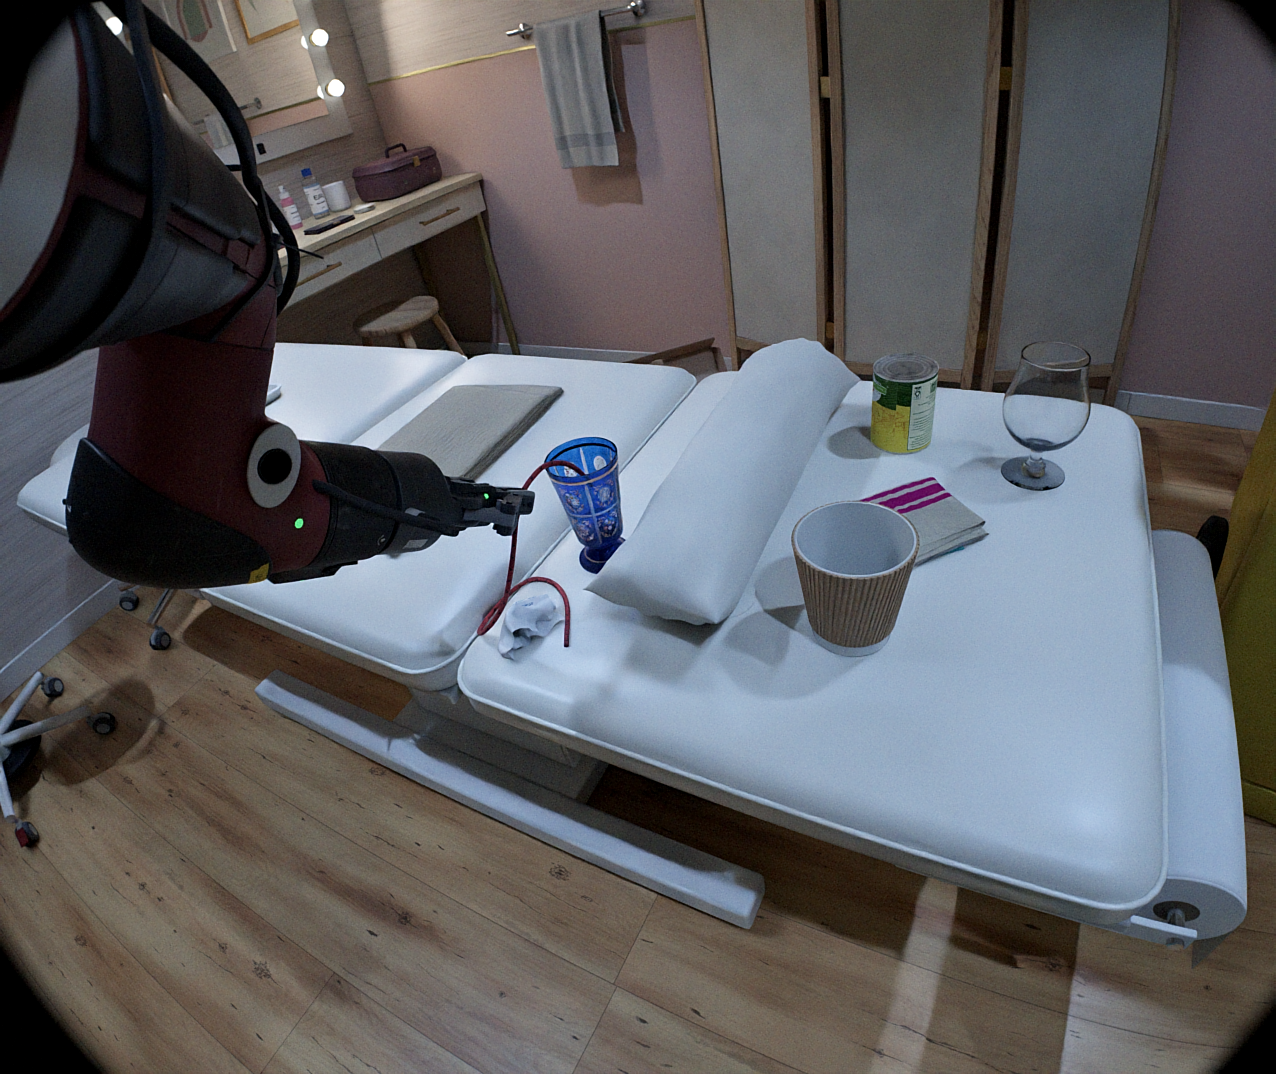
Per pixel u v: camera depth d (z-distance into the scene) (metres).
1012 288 1.712
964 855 0.467
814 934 0.973
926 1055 0.820
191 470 0.318
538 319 2.704
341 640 0.752
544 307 2.654
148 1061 0.897
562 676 0.639
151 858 1.213
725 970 0.952
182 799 1.321
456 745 1.250
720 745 0.556
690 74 1.885
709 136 1.932
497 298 2.670
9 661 1.653
